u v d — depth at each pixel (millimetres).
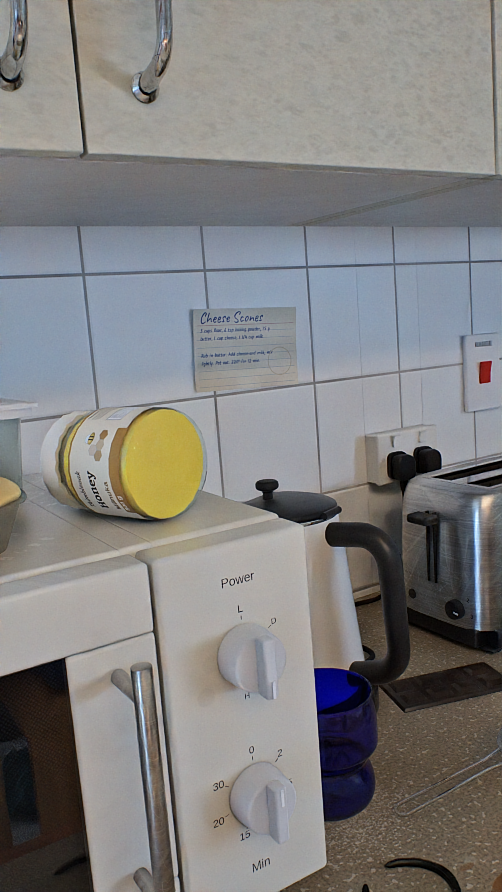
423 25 647
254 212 832
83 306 845
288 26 577
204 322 922
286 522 513
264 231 959
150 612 451
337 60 604
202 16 539
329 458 1048
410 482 964
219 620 477
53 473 546
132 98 518
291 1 576
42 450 552
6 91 474
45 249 817
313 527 728
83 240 838
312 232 998
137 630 447
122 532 511
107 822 448
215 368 938
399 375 1101
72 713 432
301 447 1021
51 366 832
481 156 697
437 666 871
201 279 919
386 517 1113
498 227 1182
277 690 465
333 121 607
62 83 492
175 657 462
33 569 445
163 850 419
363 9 612
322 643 730
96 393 862
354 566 1090
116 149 515
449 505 896
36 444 832
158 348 898
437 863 553
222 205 766
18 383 815
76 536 510
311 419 1025
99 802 444
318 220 942
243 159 567
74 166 538
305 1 583
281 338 985
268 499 777
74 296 839
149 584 459
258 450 985
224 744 487
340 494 1064
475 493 879
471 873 548
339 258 1025
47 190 618
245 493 981
